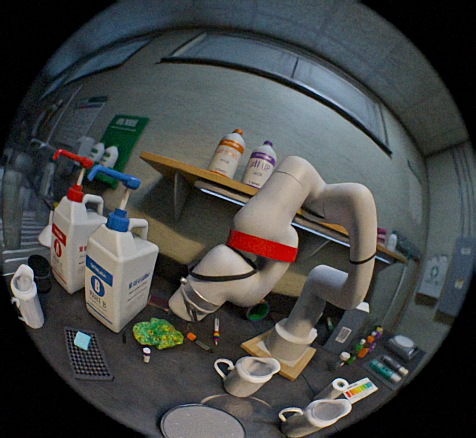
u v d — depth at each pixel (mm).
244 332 400
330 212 248
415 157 844
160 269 576
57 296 132
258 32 736
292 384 178
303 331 289
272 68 779
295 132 685
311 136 692
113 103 615
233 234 243
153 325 225
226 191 412
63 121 557
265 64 770
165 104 641
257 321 492
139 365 140
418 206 787
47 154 527
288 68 789
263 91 690
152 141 625
